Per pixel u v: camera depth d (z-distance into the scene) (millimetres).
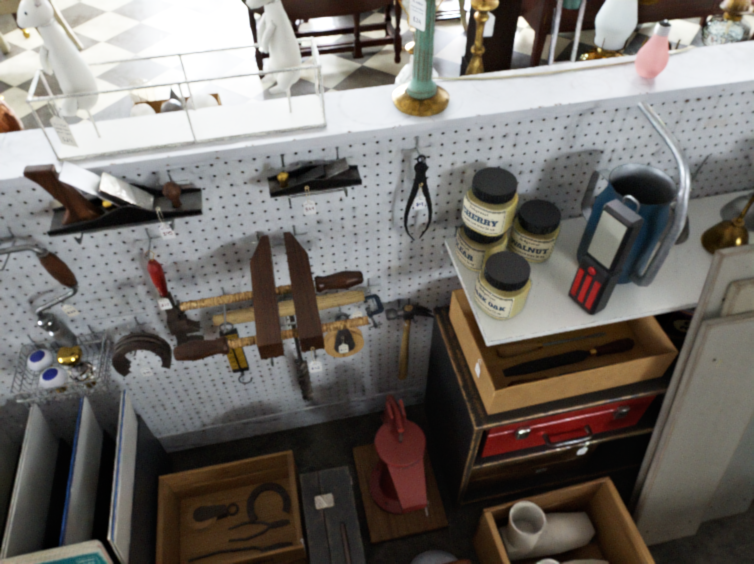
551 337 1372
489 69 2933
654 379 1297
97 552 1094
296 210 1146
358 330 1421
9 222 1027
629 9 1372
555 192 1262
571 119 1119
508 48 2866
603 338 1368
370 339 1535
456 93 1101
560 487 1670
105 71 3278
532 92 1100
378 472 1655
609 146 1193
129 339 1236
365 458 1705
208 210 1100
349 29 3311
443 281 1414
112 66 3314
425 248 1310
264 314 1020
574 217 1338
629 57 1184
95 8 3828
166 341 1288
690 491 1429
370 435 1785
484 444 1379
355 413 1816
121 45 3480
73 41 3411
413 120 1043
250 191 1087
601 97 1086
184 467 1724
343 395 1725
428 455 1708
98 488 1424
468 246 1178
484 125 1079
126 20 3703
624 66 1161
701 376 1167
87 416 1374
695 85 1110
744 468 1466
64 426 1541
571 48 3383
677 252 1252
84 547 1093
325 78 3193
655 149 1227
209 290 1266
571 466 1634
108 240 1104
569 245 1271
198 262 1196
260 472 1630
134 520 1338
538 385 1194
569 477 1648
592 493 1502
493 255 1110
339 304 1296
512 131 1111
